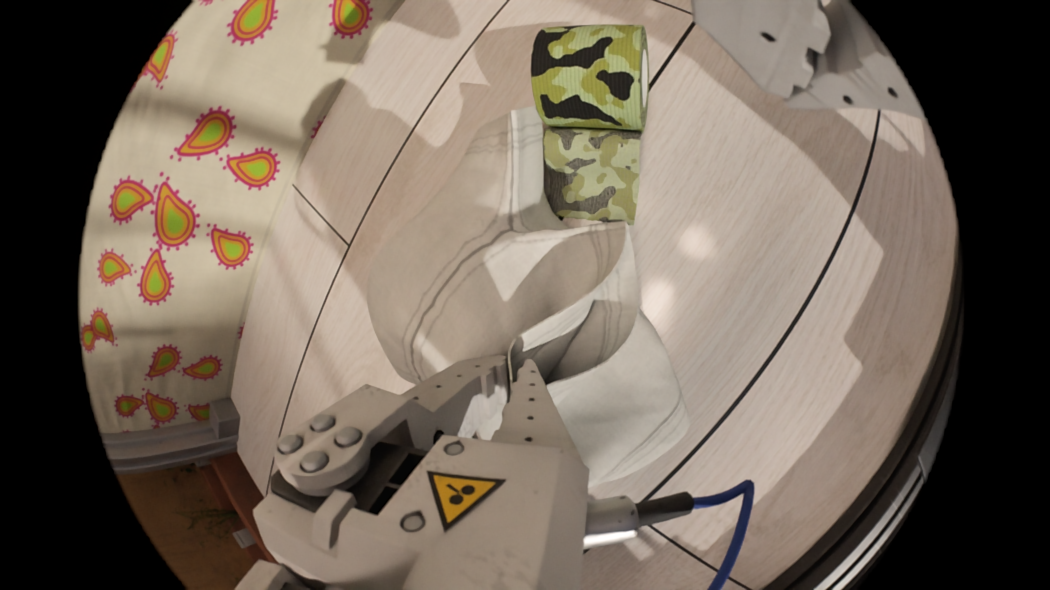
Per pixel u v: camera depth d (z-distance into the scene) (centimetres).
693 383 16.2
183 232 20.9
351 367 25.0
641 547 16.8
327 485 5.5
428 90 22.5
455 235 15.1
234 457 71.3
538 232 15.0
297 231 28.1
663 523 16.4
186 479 66.5
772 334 14.6
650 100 16.8
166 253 20.0
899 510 6.8
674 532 16.1
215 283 26.7
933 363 9.4
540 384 10.9
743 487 6.6
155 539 31.8
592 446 16.6
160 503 48.3
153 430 23.5
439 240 15.4
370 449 6.7
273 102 21.9
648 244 17.1
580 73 13.2
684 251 16.4
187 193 19.4
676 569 15.8
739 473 15.0
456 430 10.3
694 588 15.2
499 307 14.3
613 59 12.3
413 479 5.9
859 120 11.7
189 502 60.8
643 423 15.9
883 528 7.5
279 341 29.3
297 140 26.4
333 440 6.4
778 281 14.5
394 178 23.4
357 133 25.2
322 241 26.5
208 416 32.8
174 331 24.0
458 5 21.8
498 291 14.4
